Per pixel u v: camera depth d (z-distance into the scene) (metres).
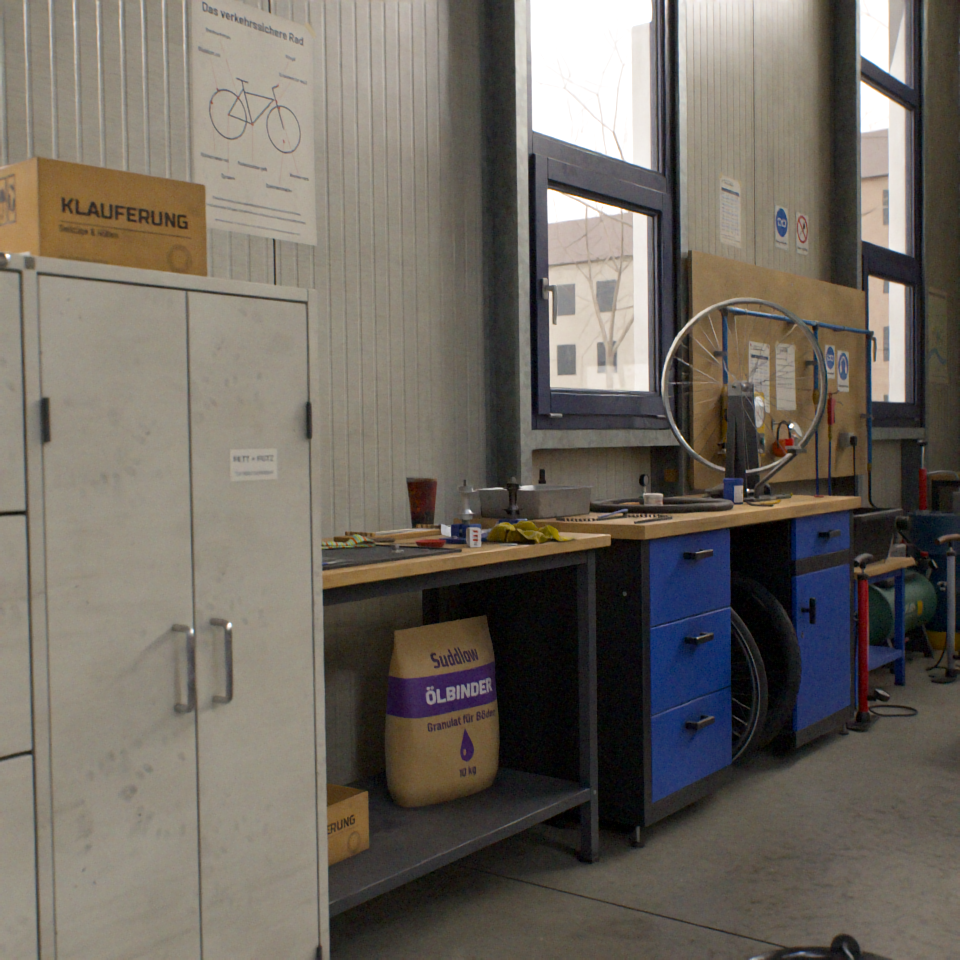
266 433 1.988
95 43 2.832
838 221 6.427
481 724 3.192
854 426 6.227
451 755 3.100
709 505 3.760
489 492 3.624
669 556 3.420
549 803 3.087
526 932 2.783
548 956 2.653
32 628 1.653
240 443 1.944
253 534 1.968
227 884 1.931
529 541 3.012
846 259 6.409
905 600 5.791
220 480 1.912
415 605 3.757
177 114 3.021
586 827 3.228
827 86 6.347
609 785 3.387
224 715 1.923
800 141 6.072
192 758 1.873
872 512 5.487
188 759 1.867
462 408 3.935
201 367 1.881
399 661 3.062
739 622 3.763
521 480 3.956
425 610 3.533
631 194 4.511
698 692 3.565
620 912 2.892
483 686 3.200
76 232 1.895
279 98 3.290
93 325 1.726
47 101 2.734
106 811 1.750
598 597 3.387
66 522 1.694
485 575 2.848
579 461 4.491
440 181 3.838
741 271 5.169
